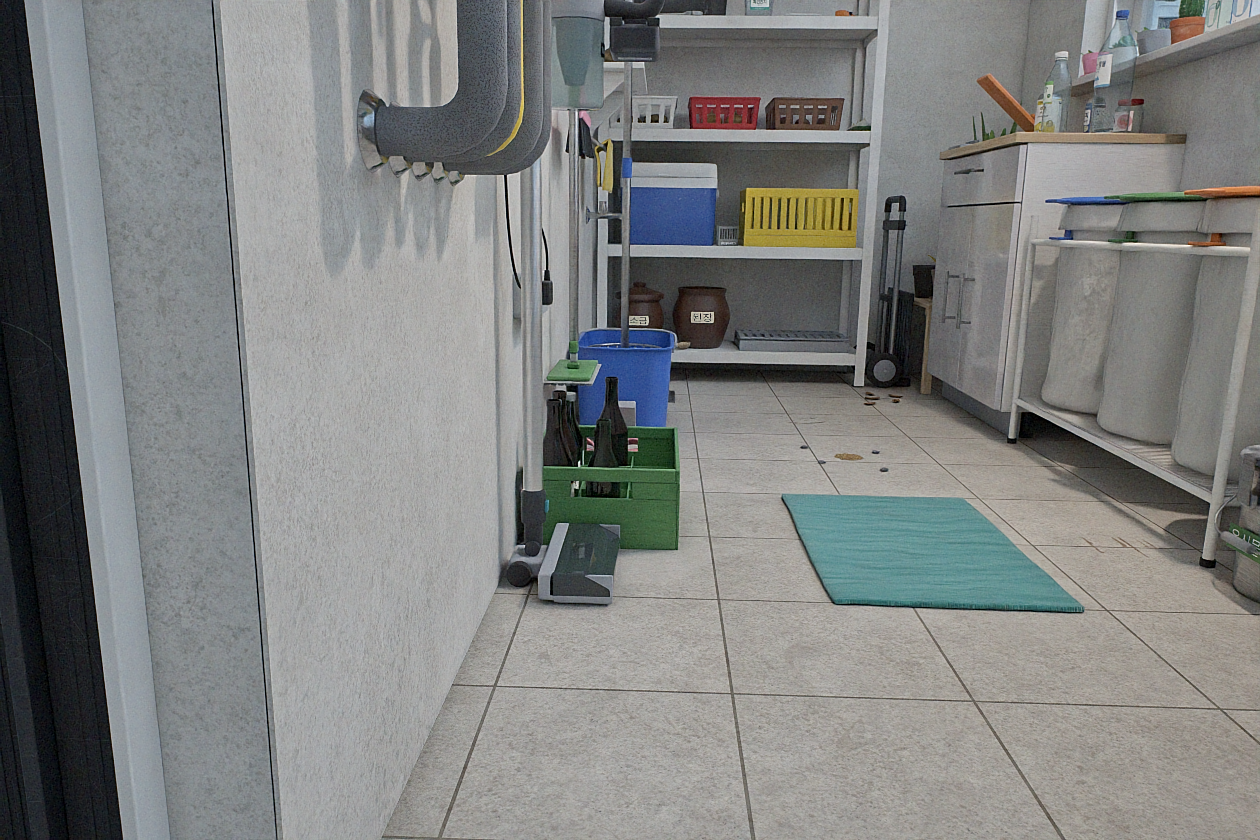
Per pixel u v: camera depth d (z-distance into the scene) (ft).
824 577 5.024
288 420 2.111
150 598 2.016
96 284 1.816
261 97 1.935
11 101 1.741
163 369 1.905
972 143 9.741
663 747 3.432
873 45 11.514
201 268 1.857
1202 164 7.635
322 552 2.344
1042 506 6.479
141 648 2.003
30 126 1.749
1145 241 6.333
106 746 2.028
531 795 3.134
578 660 4.105
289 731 2.156
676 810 3.064
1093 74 8.835
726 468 7.375
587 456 6.605
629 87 7.909
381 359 2.803
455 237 3.763
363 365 2.635
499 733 3.511
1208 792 3.202
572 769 3.286
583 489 5.756
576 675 3.969
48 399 1.863
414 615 3.250
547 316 6.834
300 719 2.222
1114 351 6.636
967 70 11.534
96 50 1.775
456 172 3.612
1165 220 6.162
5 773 2.053
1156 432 6.409
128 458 1.938
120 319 1.886
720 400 10.228
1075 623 4.562
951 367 9.705
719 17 10.367
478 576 4.402
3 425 1.855
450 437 3.750
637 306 11.312
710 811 3.061
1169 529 6.018
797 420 9.232
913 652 4.226
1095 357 7.324
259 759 2.091
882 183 11.863
